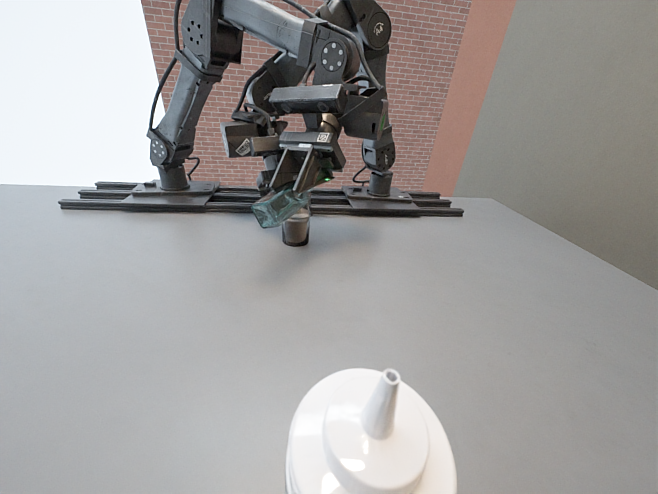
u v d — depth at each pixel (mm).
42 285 404
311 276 472
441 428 114
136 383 287
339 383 128
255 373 306
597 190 750
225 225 615
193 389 286
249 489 219
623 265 697
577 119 795
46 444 235
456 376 322
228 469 229
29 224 556
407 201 752
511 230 707
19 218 575
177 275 448
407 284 472
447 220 734
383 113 445
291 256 523
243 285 438
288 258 516
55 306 371
